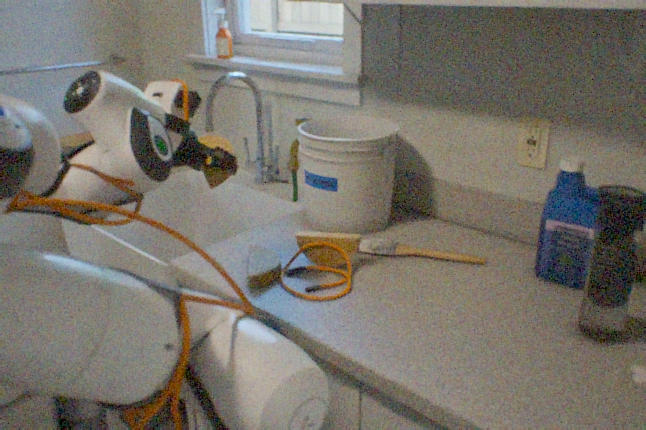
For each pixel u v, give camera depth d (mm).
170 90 933
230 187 1908
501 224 1379
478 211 1412
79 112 784
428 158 1494
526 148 1299
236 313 630
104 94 786
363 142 1312
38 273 429
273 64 1750
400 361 941
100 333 451
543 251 1164
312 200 1415
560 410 831
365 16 1504
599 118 1183
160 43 2164
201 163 1021
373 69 1534
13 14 1898
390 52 1483
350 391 1017
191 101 983
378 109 1559
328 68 1660
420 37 1412
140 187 810
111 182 730
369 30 1508
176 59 2123
